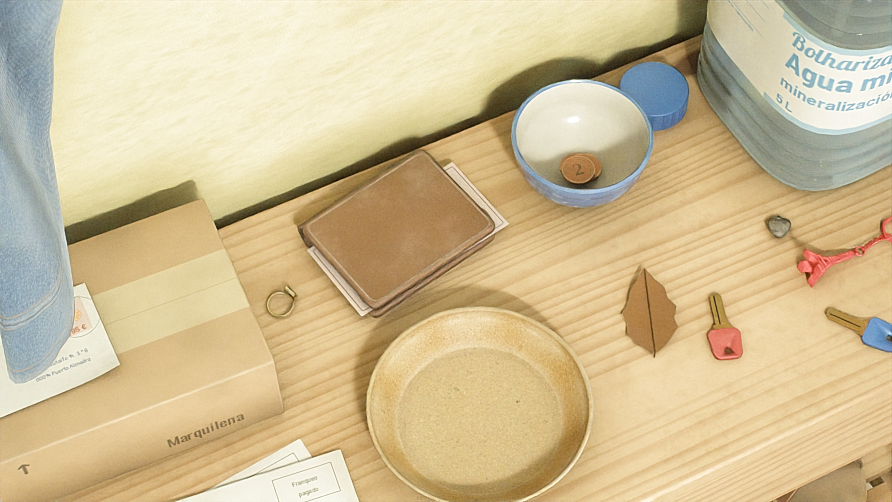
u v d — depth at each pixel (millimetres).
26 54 931
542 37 1248
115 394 1069
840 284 1191
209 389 1075
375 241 1191
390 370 1138
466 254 1199
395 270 1178
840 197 1230
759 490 1213
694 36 1343
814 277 1186
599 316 1178
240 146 1183
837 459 1240
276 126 1184
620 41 1300
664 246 1209
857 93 1131
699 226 1218
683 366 1156
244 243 1212
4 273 940
